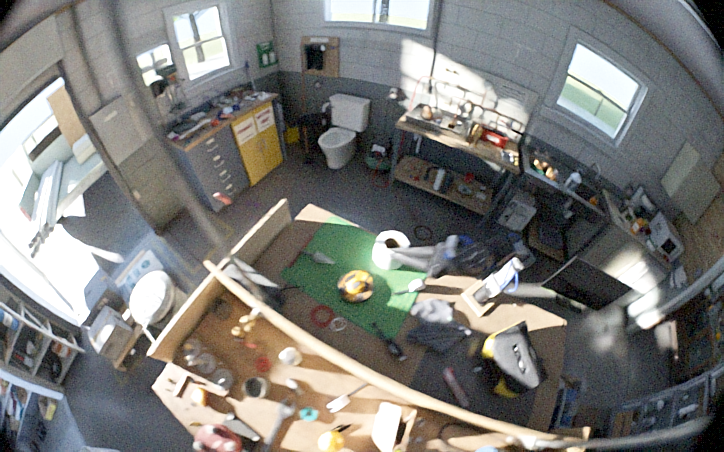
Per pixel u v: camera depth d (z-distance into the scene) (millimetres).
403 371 806
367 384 751
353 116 2616
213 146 1938
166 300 1191
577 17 816
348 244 1179
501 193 1925
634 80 805
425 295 1015
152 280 1254
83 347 1192
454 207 2556
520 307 957
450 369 798
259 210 2452
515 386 630
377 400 712
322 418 663
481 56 1610
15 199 2887
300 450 578
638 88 815
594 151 1490
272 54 2487
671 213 1028
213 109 2139
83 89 842
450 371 783
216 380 692
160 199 2100
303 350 825
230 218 2371
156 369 1312
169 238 2168
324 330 909
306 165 2962
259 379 684
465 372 786
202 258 2039
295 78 2802
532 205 2033
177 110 1633
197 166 1868
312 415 656
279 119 2572
